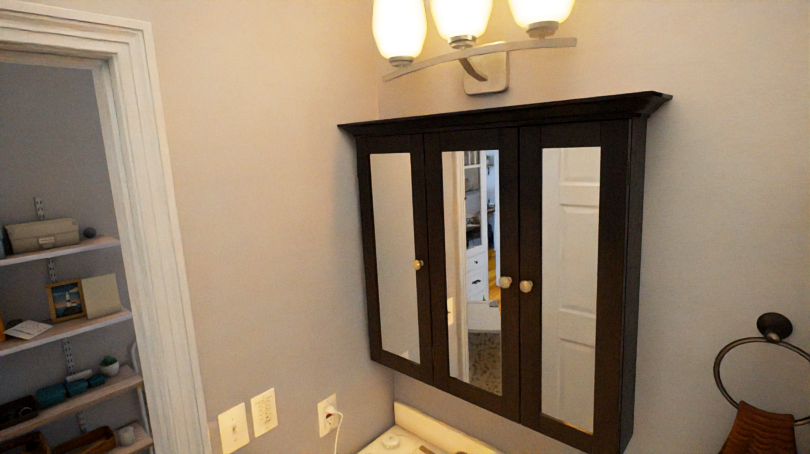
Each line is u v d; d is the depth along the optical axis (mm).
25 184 1969
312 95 1202
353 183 1341
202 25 967
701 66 812
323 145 1244
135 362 2335
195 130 972
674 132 857
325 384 1314
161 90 914
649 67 869
